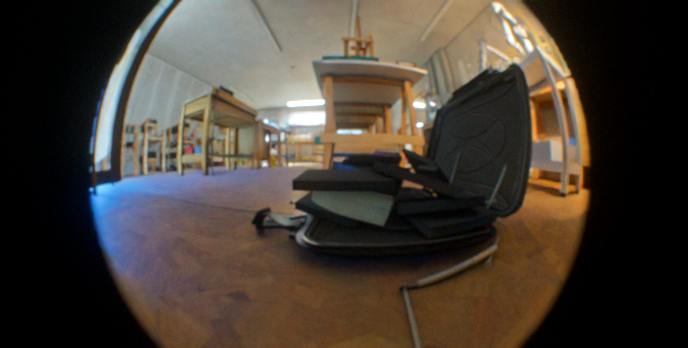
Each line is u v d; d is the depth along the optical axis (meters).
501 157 0.164
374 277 0.119
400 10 1.362
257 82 3.729
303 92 4.892
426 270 0.117
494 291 0.056
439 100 2.515
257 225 0.192
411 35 1.925
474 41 1.170
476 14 0.746
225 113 1.232
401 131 1.201
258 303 0.079
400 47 2.371
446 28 1.430
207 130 0.986
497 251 0.105
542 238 0.066
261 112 6.247
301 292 0.100
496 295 0.051
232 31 1.494
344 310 0.083
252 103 5.311
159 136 1.217
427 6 1.099
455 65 1.882
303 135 6.196
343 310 0.083
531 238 0.085
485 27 0.775
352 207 0.194
